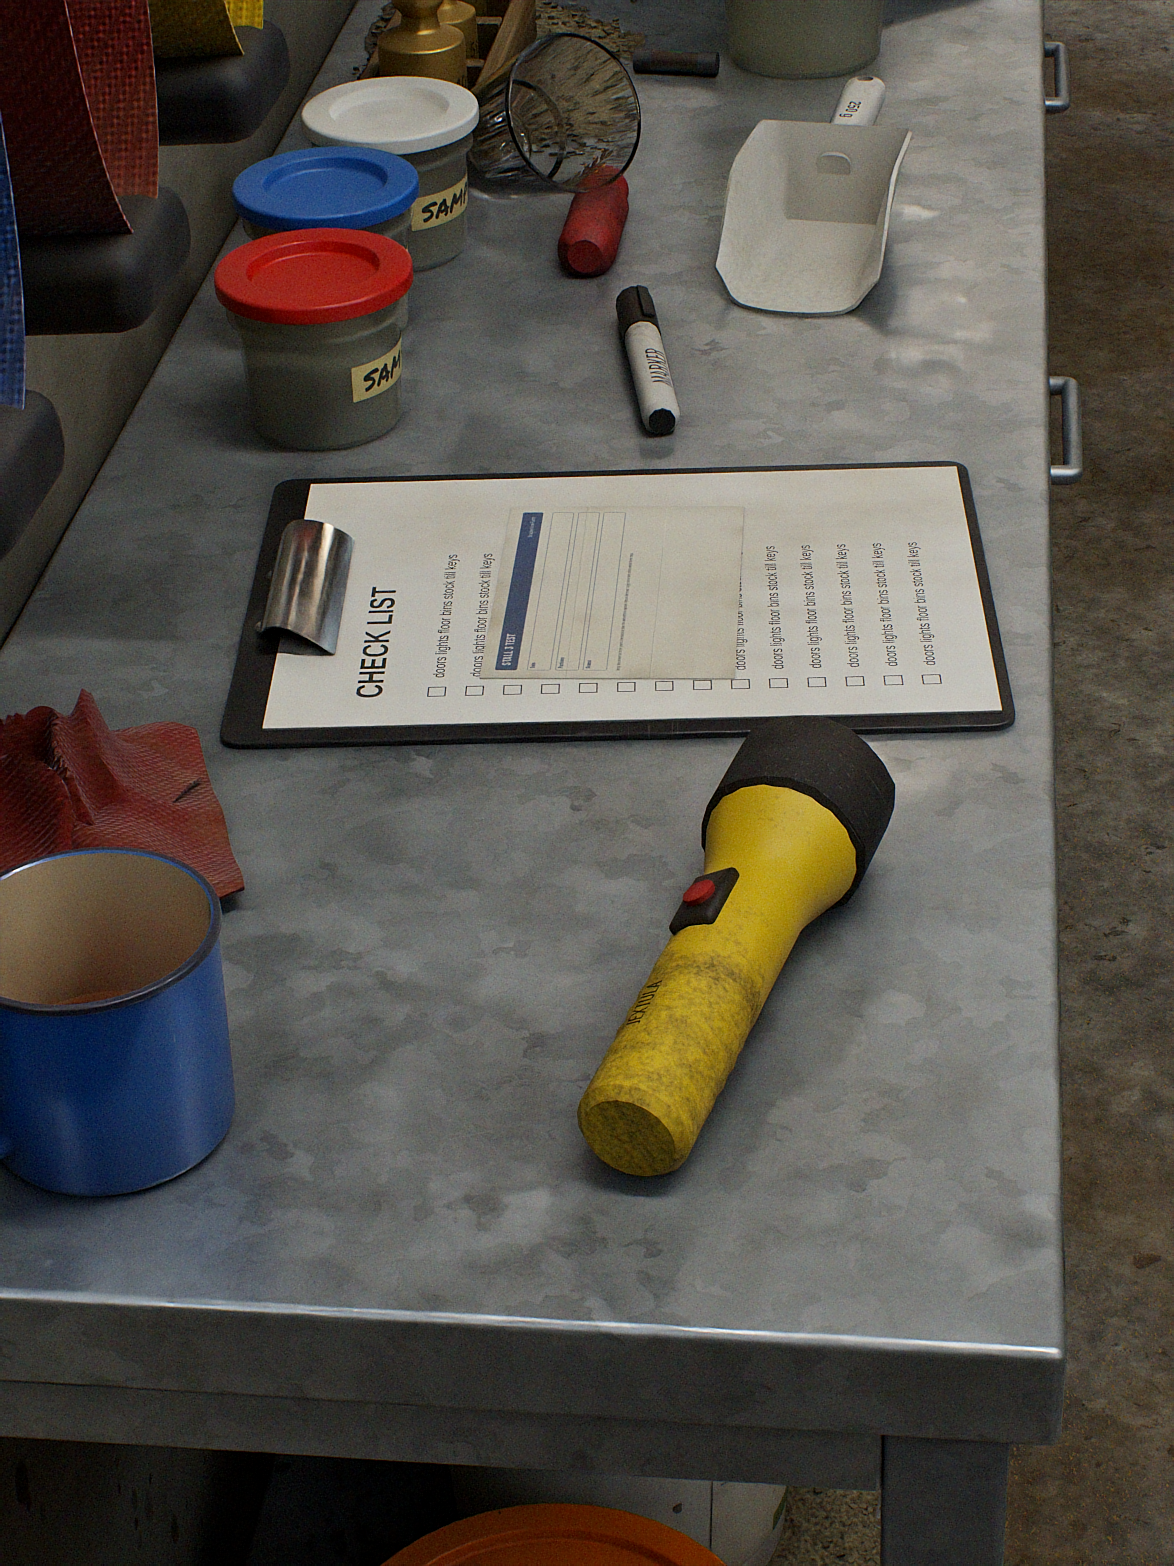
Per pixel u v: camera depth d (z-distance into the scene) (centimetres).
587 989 105.3
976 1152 97.2
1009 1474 202.8
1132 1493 200.9
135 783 113.9
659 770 116.9
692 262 157.7
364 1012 104.7
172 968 101.0
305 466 139.9
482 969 106.6
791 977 105.4
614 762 117.5
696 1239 94.3
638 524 132.7
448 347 150.1
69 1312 93.5
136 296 98.1
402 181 147.8
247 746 119.3
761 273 155.6
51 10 92.3
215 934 95.0
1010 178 165.4
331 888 111.1
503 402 144.7
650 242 160.1
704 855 111.9
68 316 98.4
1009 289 153.2
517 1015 104.2
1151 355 346.4
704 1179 96.6
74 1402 97.9
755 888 102.6
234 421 144.1
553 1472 157.2
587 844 112.9
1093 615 297.7
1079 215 381.2
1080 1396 208.6
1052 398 338.2
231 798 116.5
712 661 122.6
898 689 120.4
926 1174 96.4
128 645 126.7
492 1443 96.6
